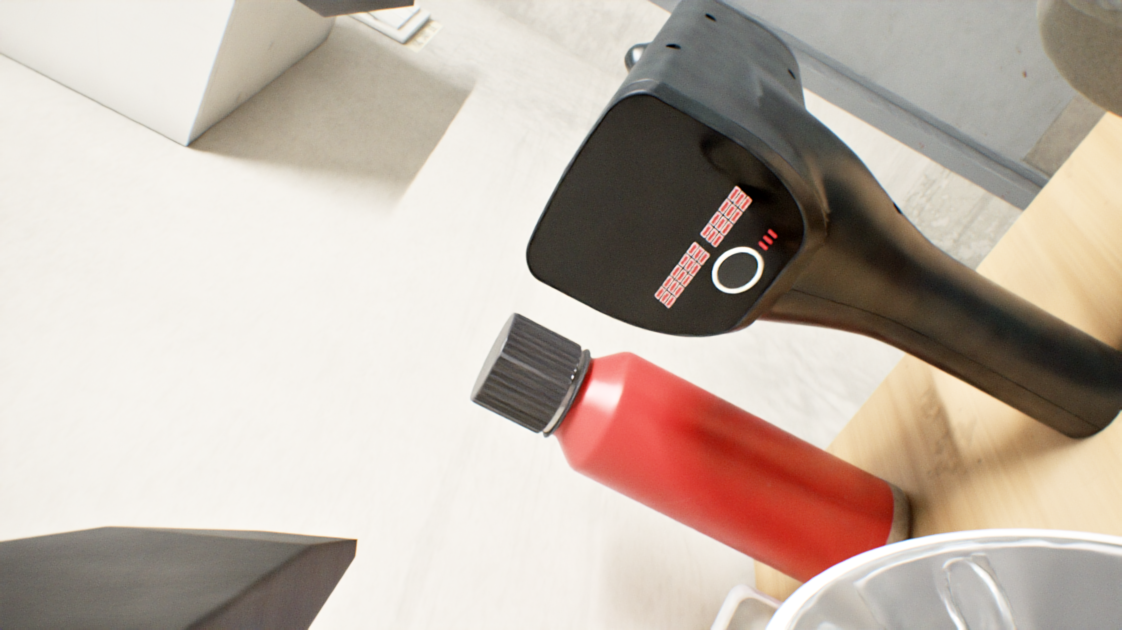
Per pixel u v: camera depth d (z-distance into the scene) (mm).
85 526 483
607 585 625
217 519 523
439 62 1225
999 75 1601
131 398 561
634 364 513
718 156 357
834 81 1526
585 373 507
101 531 73
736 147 353
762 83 391
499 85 1261
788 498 509
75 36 762
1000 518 463
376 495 592
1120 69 272
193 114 781
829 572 205
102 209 684
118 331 598
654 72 358
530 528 633
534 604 583
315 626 500
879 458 592
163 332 616
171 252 682
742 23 451
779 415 914
